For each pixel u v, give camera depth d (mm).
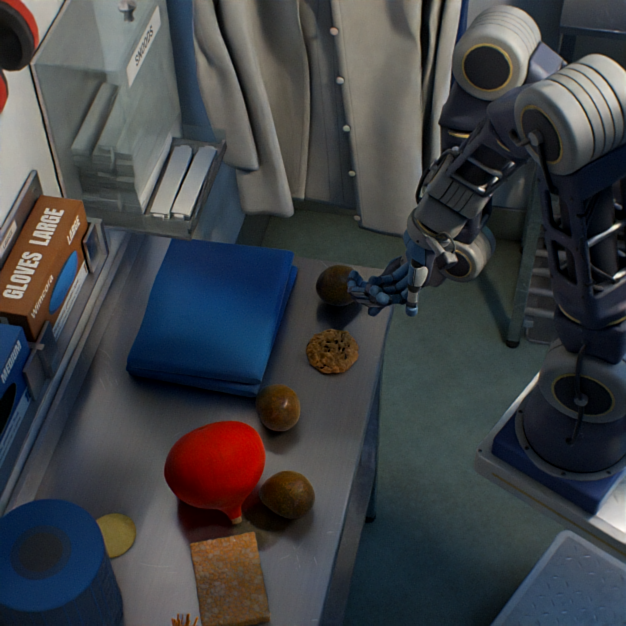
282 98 2320
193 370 1976
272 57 2245
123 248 2146
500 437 1568
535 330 3161
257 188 2448
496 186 1428
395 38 2086
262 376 1972
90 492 1890
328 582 1781
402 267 1675
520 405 1598
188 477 1759
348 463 1912
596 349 1376
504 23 1510
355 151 2318
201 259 2127
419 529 2797
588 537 1552
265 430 1957
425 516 2818
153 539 1833
